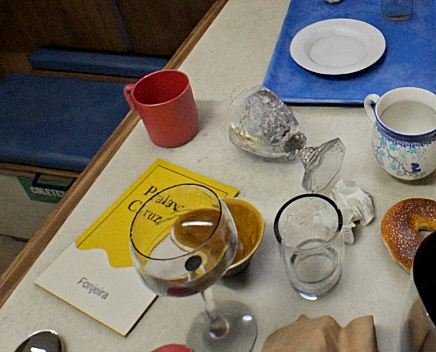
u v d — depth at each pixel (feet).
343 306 1.744
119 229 2.014
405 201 1.981
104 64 4.693
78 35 4.852
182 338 1.679
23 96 4.325
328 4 3.429
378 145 2.075
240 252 1.891
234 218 1.911
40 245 1.994
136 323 1.723
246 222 1.895
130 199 2.134
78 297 1.789
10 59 5.237
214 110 2.606
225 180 2.223
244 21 3.312
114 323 1.709
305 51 2.889
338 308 1.739
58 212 2.121
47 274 1.867
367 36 2.977
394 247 1.829
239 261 1.858
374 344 1.522
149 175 2.238
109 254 1.924
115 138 2.469
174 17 4.502
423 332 1.313
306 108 2.589
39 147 3.813
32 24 4.883
